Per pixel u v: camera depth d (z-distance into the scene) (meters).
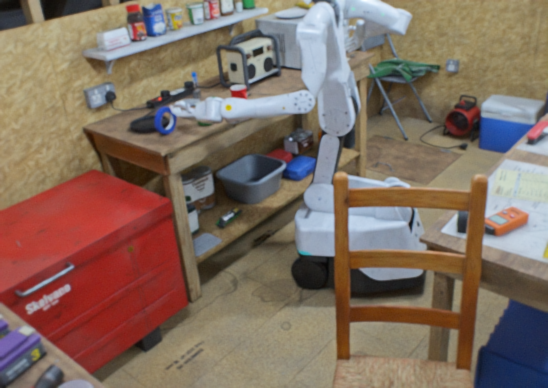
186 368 2.384
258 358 2.401
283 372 2.319
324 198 2.675
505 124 3.852
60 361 1.284
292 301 2.717
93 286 2.167
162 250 2.400
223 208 3.139
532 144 2.187
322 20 2.153
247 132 2.717
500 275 1.596
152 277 2.388
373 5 2.473
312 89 2.174
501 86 4.090
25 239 2.155
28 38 2.382
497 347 1.970
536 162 2.067
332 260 2.630
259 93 2.868
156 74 2.943
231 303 2.742
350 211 2.665
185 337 2.555
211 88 3.044
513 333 2.023
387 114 4.809
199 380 2.319
